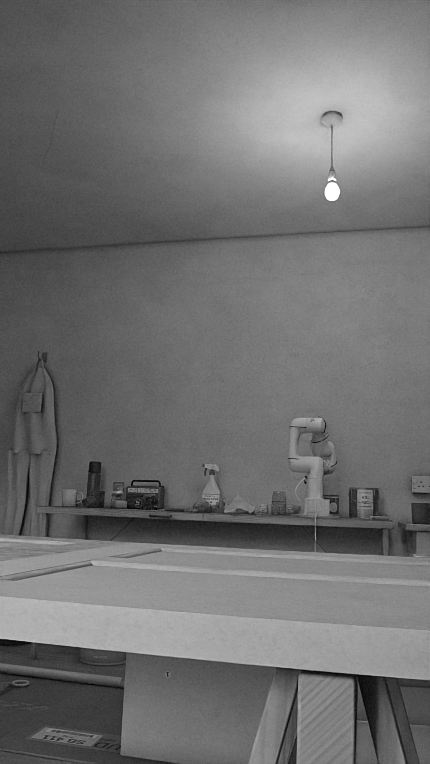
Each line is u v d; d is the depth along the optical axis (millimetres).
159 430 3736
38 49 2282
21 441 3837
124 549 1101
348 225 3639
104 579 722
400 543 3306
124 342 3903
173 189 3300
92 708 1623
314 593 673
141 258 3994
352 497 3211
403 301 3560
